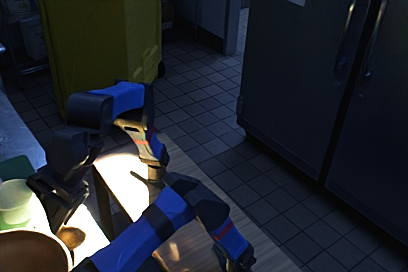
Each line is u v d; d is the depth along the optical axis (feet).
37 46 11.166
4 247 3.165
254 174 8.741
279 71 7.741
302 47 7.092
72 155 2.297
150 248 2.302
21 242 3.189
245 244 3.087
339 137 7.136
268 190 8.371
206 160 9.063
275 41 7.555
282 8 7.148
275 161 9.110
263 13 7.554
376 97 6.275
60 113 10.022
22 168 4.274
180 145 9.451
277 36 7.472
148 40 10.166
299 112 7.697
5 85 11.314
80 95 2.524
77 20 8.418
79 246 3.454
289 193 8.328
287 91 7.756
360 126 6.701
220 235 2.786
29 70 12.048
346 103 7.038
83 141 2.429
